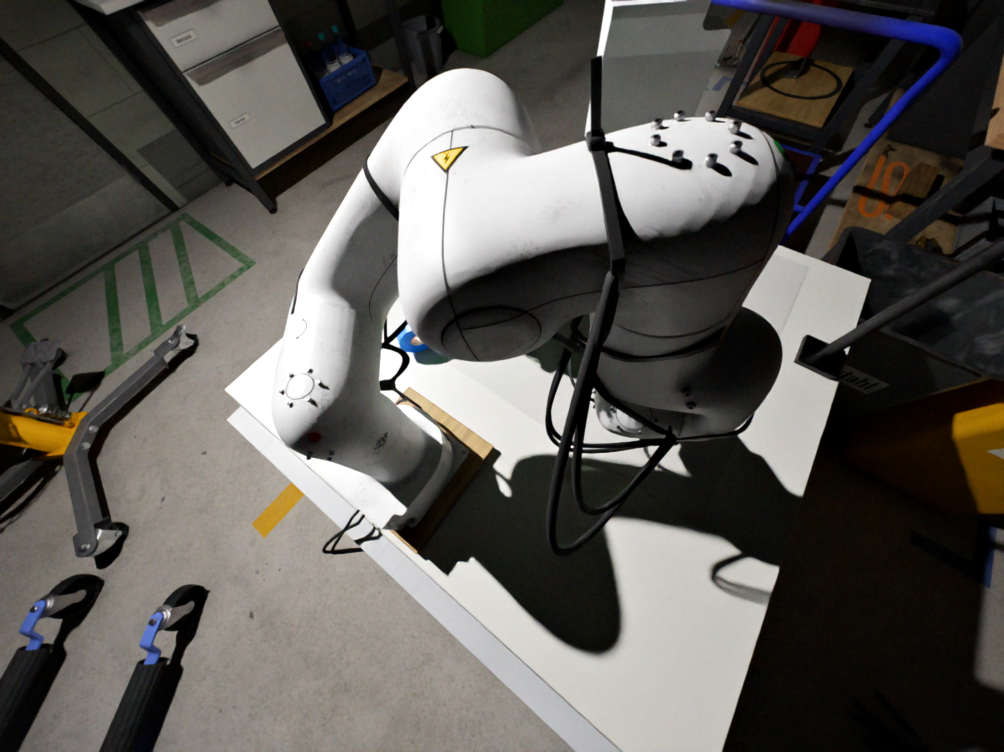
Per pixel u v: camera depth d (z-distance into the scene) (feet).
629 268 0.389
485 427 1.750
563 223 0.372
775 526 1.488
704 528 1.497
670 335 0.520
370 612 3.593
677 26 1.383
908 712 3.065
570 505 1.565
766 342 0.666
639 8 1.327
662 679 1.278
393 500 1.327
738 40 8.224
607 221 0.357
